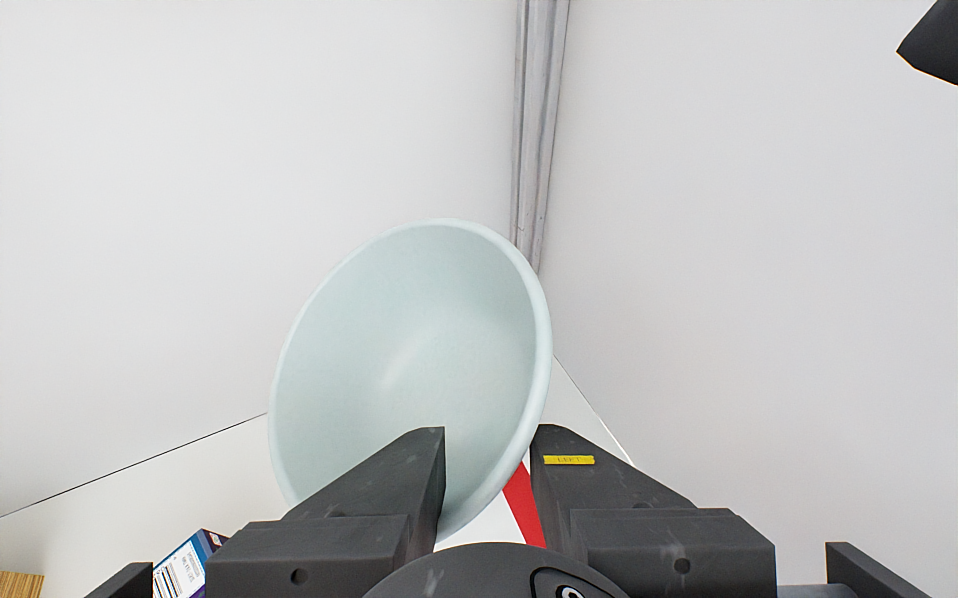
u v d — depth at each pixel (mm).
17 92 199
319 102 264
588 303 381
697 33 192
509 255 154
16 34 187
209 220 284
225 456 425
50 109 209
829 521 214
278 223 309
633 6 221
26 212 234
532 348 152
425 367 218
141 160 242
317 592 63
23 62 194
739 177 196
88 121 219
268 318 369
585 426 438
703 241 230
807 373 198
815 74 154
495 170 370
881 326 161
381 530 71
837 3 141
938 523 166
